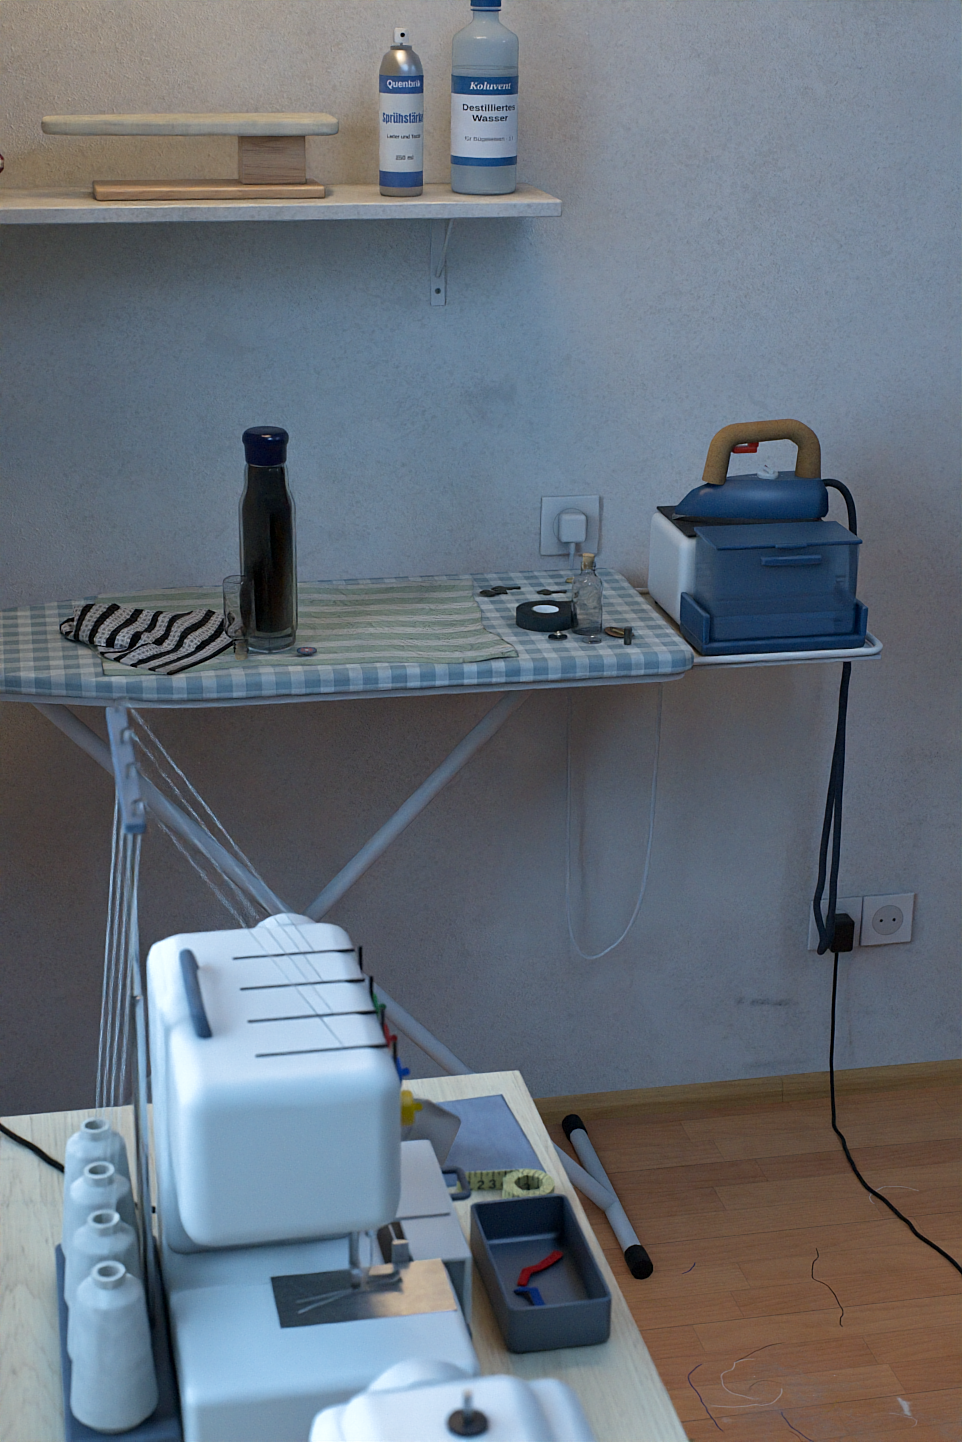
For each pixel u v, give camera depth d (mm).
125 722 1558
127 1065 3277
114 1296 1496
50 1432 1571
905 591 3278
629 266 3029
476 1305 1720
